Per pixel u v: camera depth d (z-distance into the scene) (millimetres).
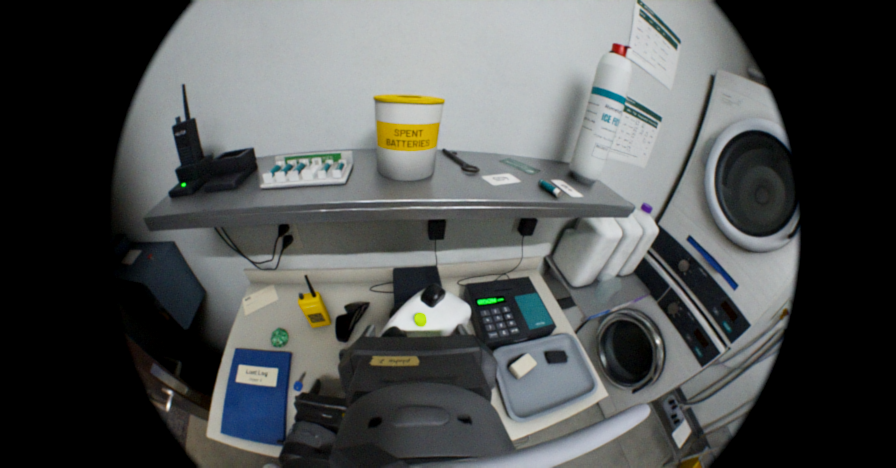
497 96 460
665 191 801
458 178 384
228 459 477
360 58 353
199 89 253
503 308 613
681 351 667
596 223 600
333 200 283
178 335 674
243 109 330
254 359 396
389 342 155
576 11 343
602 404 1083
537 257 809
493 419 79
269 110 355
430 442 56
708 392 739
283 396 354
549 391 469
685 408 879
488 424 73
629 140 592
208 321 672
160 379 164
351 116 420
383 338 161
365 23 311
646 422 947
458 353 149
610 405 1017
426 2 309
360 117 426
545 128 528
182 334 692
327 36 306
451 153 465
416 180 358
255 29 239
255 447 239
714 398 693
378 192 313
